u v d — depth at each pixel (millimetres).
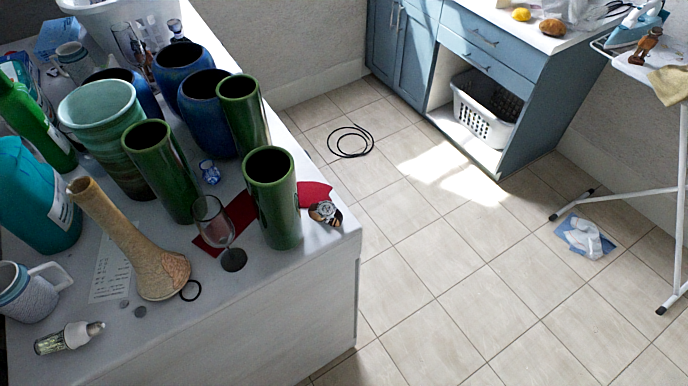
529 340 1614
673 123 1706
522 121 1763
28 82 971
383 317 1690
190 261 798
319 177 937
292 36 2260
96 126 693
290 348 1153
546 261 1846
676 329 1627
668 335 1612
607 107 1940
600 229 1954
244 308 800
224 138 894
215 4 1891
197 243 819
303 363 1351
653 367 1534
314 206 822
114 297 750
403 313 1699
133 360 699
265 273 778
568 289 1754
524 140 1949
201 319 733
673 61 1361
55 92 1177
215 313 749
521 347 1597
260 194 627
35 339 700
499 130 2012
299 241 814
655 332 1622
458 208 2054
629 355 1566
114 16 1064
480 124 2122
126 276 778
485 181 2169
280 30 2190
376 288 1776
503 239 1928
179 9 1194
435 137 2401
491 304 1717
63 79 1219
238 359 982
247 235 836
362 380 1530
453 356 1581
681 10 1503
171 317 723
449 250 1894
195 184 803
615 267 1818
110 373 686
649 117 1785
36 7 1511
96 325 680
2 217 690
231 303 754
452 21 1821
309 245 817
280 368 1241
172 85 919
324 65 2548
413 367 1557
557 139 2243
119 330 709
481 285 1775
